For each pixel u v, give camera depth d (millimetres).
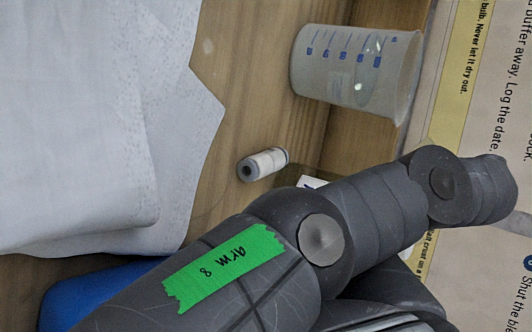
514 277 315
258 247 83
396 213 102
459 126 325
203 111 216
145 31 168
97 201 140
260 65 254
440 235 337
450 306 338
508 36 305
